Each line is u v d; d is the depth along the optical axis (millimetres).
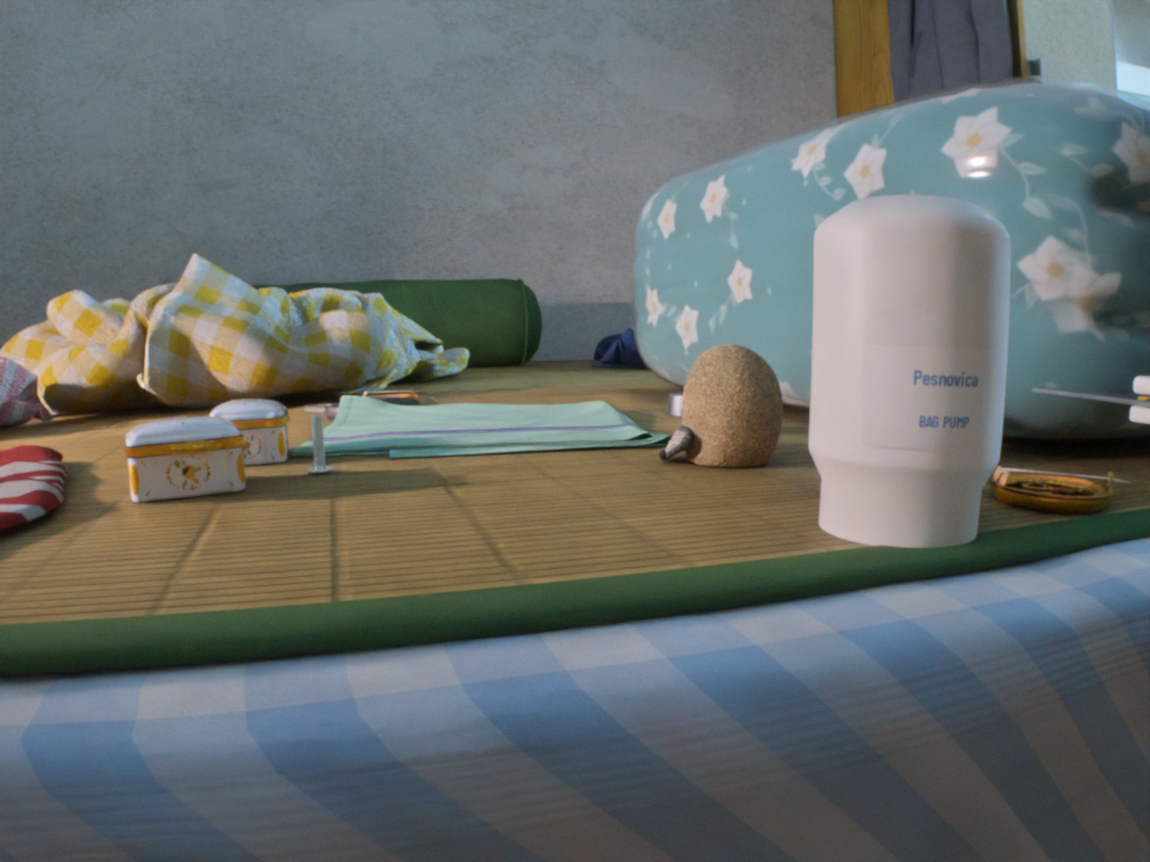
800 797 165
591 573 209
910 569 209
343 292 836
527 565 217
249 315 704
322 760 137
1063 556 229
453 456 405
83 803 123
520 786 148
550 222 1652
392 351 874
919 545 225
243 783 132
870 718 168
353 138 1501
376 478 347
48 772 123
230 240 1475
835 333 227
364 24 1455
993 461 221
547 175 1629
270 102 1439
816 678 166
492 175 1597
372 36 1465
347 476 352
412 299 1296
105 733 132
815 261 239
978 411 212
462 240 1608
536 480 339
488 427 488
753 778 160
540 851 151
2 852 119
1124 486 315
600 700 155
